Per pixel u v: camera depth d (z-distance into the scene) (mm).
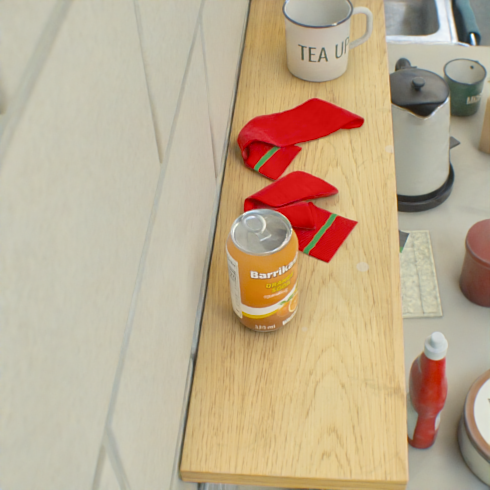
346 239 897
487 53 1875
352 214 922
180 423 750
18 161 333
